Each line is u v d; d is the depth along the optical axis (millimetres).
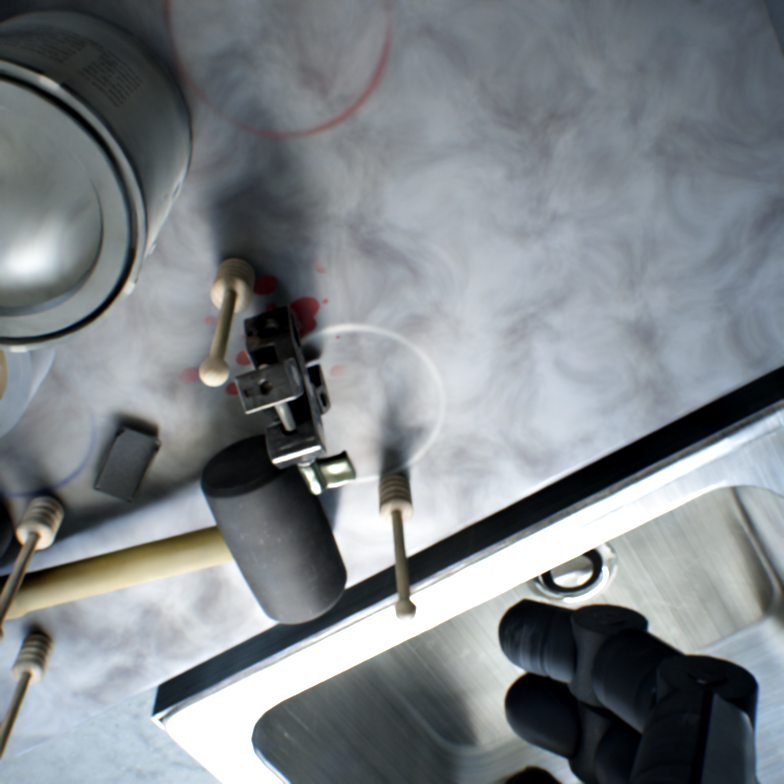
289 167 445
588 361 511
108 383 497
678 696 148
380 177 451
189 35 413
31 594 531
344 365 502
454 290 484
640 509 580
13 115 310
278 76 424
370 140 442
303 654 621
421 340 498
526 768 204
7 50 313
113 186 320
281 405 431
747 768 134
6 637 583
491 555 589
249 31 413
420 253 472
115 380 497
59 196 325
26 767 1916
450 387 514
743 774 131
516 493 554
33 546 500
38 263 337
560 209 466
